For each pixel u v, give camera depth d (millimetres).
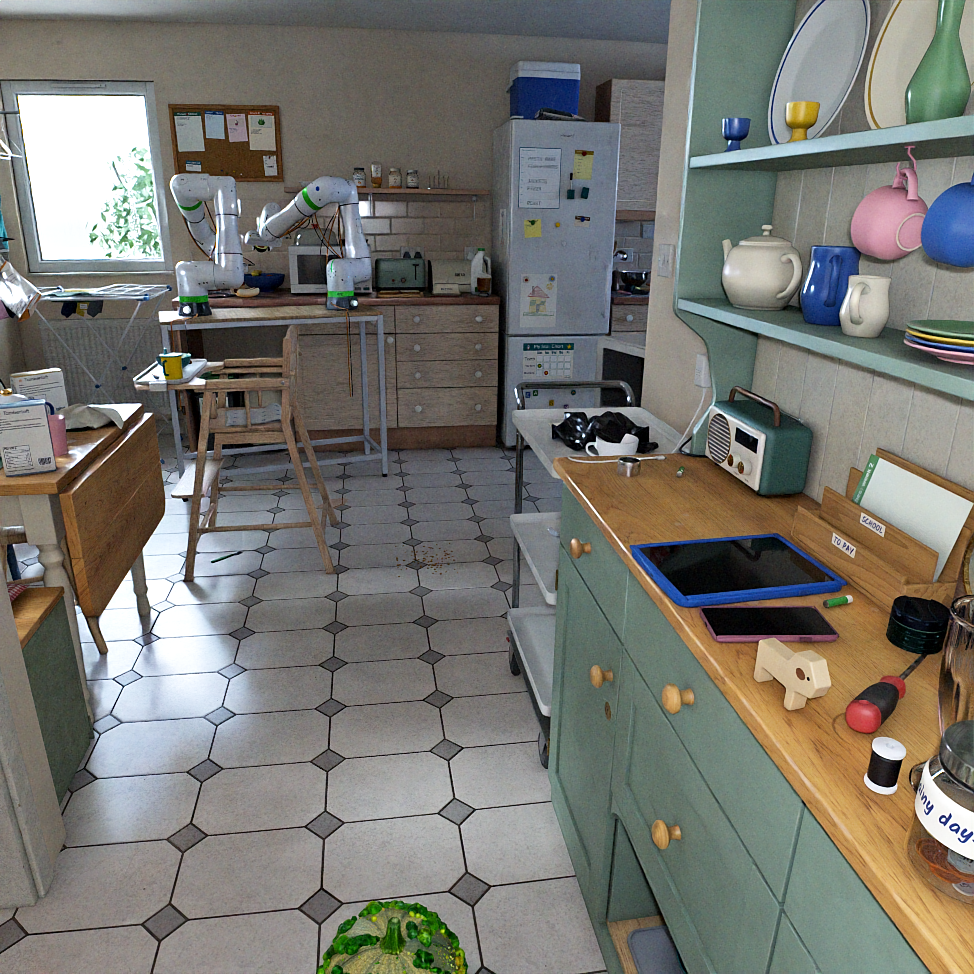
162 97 4252
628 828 1260
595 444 1753
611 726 1333
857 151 973
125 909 1543
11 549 2718
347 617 2705
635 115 4395
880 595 994
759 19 1347
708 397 1830
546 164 4076
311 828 1769
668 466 1550
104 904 1552
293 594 2861
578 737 1592
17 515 1856
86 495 1909
